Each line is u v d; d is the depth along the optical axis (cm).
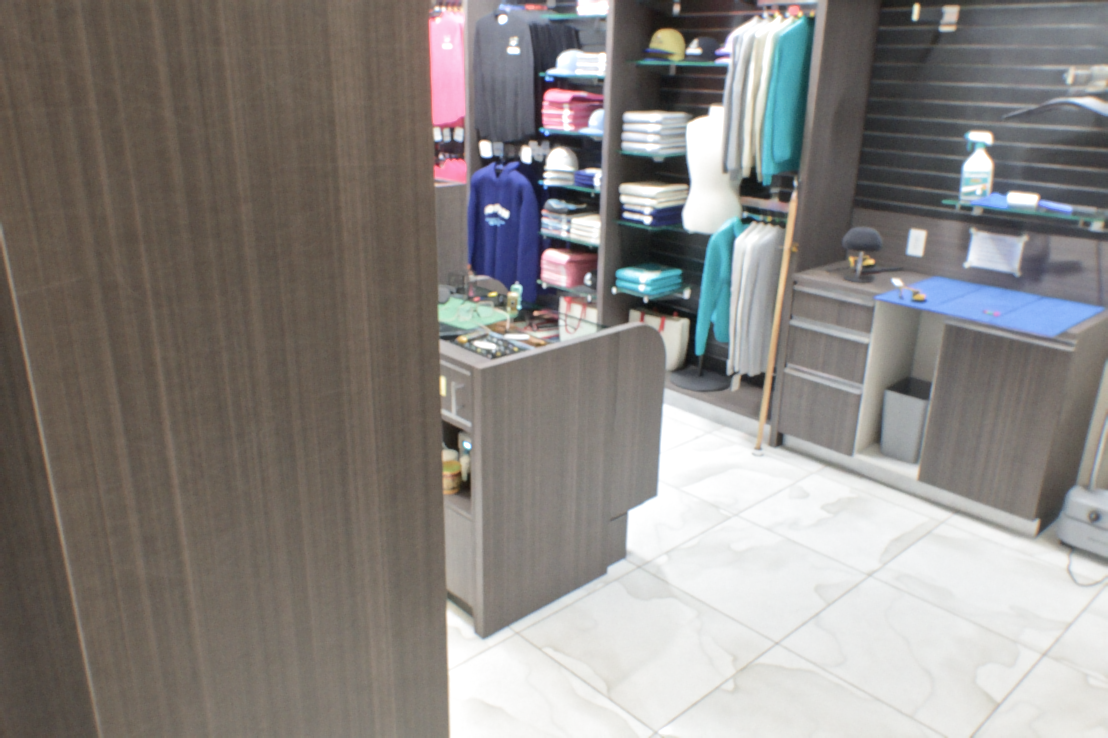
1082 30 342.8
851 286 385.9
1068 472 368.9
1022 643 296.0
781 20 391.8
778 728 256.1
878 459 402.1
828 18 372.8
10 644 66.4
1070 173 356.4
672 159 470.4
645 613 307.5
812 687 273.0
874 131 411.8
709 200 450.7
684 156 476.5
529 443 281.9
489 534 280.3
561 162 513.8
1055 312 348.9
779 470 416.3
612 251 501.1
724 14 453.4
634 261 516.4
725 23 452.7
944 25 378.8
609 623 301.7
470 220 562.5
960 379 361.5
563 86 527.4
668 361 508.3
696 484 401.0
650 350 312.2
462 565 290.9
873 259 426.1
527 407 276.9
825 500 388.8
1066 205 361.1
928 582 329.3
